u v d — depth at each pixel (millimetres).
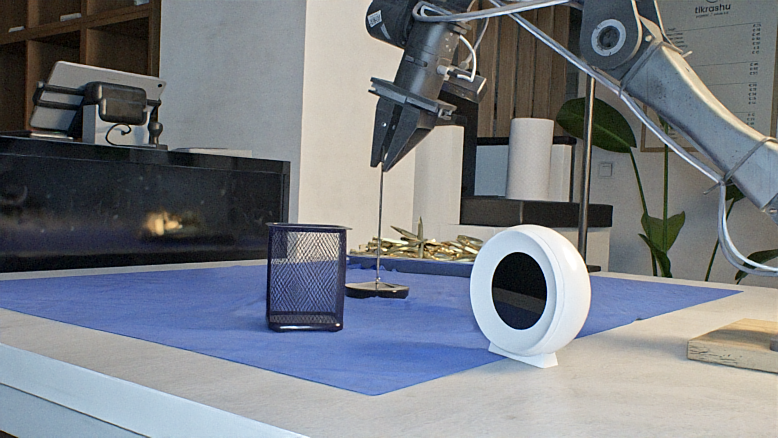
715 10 3211
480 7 6600
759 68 3102
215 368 564
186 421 479
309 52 1645
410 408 479
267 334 701
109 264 1343
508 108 3161
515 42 3155
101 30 2257
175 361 581
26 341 632
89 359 577
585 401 517
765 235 3100
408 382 543
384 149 991
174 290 973
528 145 2171
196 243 1481
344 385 526
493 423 455
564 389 547
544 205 1944
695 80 777
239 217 1559
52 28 2365
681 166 3311
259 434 438
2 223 1201
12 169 1208
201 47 1863
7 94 2757
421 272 1317
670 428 463
